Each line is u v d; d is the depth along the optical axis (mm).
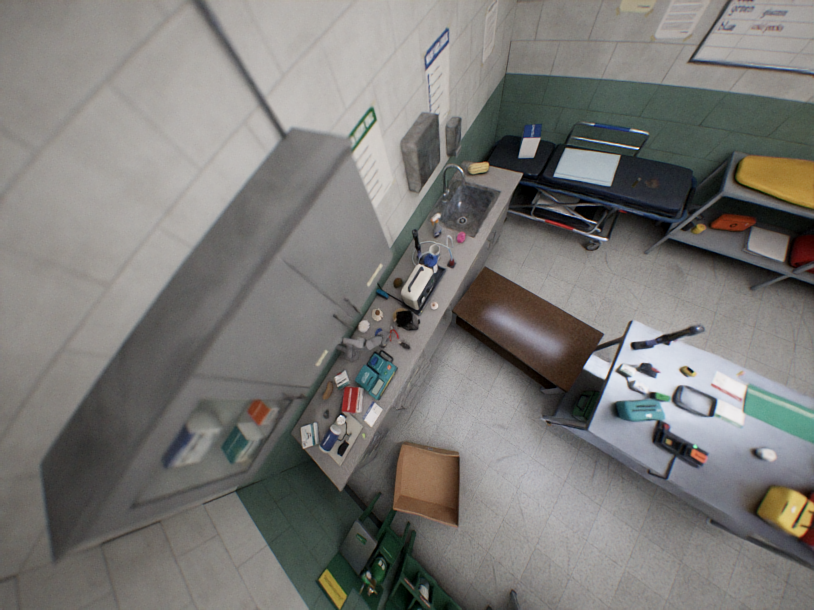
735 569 1393
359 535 1513
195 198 656
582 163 1972
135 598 779
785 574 1313
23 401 525
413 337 1663
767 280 1746
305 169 660
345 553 1510
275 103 714
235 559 1112
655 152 1863
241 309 625
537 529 1779
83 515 478
